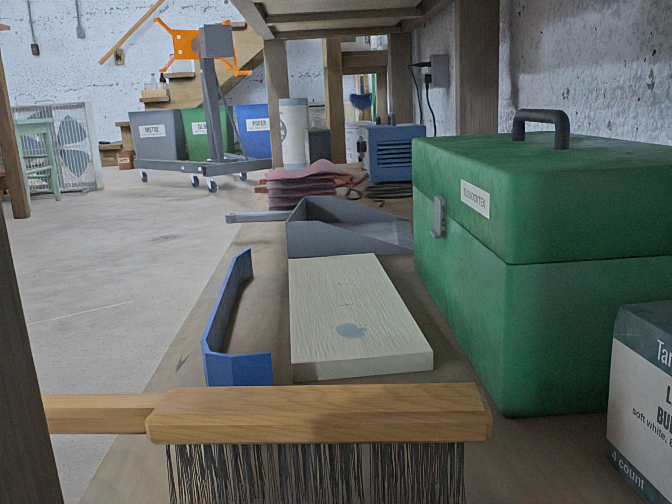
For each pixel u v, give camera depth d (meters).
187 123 4.533
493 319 0.451
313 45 5.698
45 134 3.045
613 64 0.806
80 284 1.560
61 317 1.310
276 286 0.798
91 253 1.904
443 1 1.518
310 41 5.686
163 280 1.555
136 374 1.004
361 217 1.172
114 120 5.805
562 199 0.397
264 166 3.255
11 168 2.592
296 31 2.171
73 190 3.458
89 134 3.378
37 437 0.189
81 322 1.271
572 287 0.413
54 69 5.661
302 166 2.170
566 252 0.406
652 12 0.701
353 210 1.169
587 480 0.366
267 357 0.485
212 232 2.123
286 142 2.154
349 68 3.208
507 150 0.551
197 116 4.519
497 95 1.207
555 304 0.416
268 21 1.753
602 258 0.409
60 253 1.929
